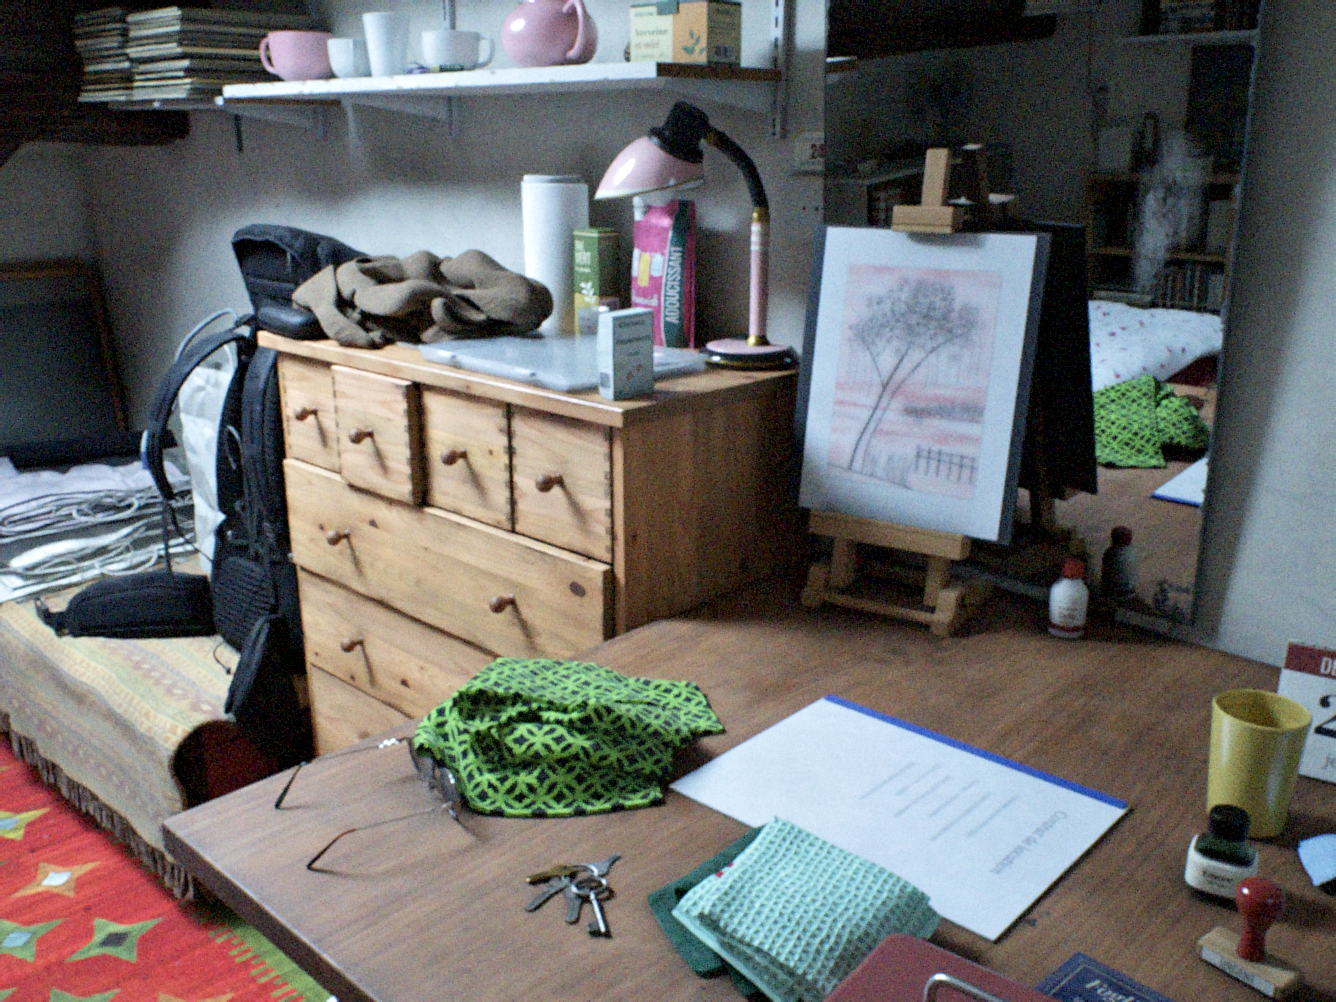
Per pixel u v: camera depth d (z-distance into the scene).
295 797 1.051
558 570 1.488
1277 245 1.232
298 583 2.102
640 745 1.084
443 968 0.835
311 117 2.361
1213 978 0.824
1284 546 1.290
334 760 1.113
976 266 1.358
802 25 1.569
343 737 2.000
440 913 0.894
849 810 1.024
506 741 1.052
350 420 1.731
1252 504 1.304
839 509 1.475
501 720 1.060
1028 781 1.070
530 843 0.982
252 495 2.178
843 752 1.120
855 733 1.156
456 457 1.569
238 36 2.175
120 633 2.275
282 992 1.892
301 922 0.884
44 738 2.347
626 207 1.857
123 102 2.401
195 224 2.839
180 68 2.118
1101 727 1.174
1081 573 1.367
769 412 1.572
